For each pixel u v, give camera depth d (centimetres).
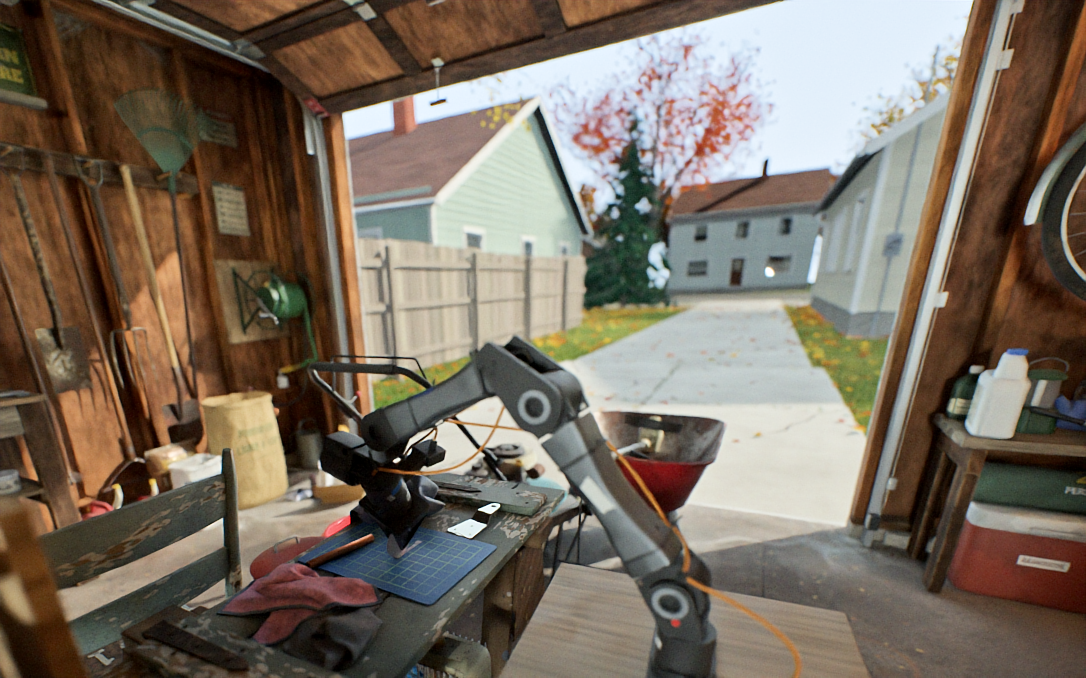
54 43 225.4
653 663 62.3
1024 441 166.7
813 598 191.8
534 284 1105.6
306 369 355.1
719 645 67.3
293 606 76.1
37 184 234.0
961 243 194.3
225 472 93.2
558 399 56.2
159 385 294.6
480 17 212.6
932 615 179.5
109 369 252.5
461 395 63.6
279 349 365.3
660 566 57.3
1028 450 166.6
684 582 55.4
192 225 298.7
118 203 263.7
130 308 275.5
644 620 72.9
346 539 101.9
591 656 66.3
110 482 260.0
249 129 318.3
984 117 181.7
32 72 227.0
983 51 171.5
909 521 225.8
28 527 31.0
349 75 256.1
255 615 79.3
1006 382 164.4
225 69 296.8
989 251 191.5
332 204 311.2
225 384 331.5
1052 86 170.5
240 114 315.4
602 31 210.1
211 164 303.7
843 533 238.4
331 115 293.6
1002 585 184.6
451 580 85.9
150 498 80.4
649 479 170.1
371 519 107.5
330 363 148.7
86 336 259.3
